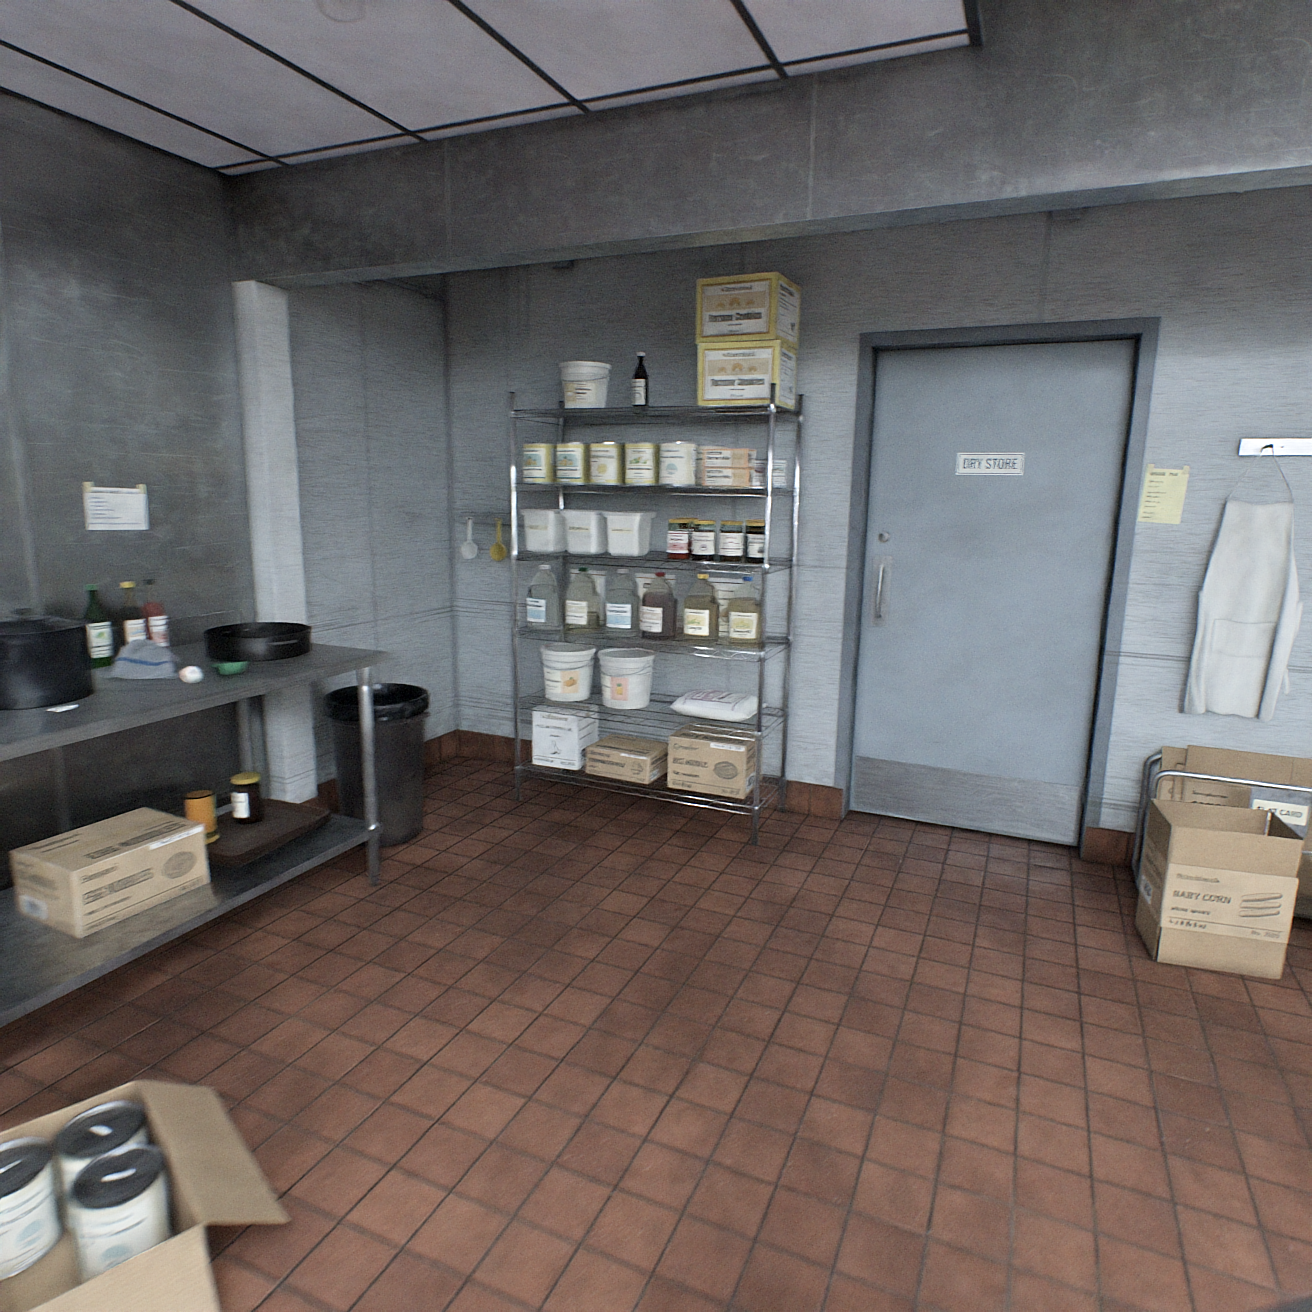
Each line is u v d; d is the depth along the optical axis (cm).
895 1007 256.4
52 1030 239.3
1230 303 310.0
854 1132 206.2
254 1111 209.9
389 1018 247.1
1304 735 322.6
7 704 226.2
